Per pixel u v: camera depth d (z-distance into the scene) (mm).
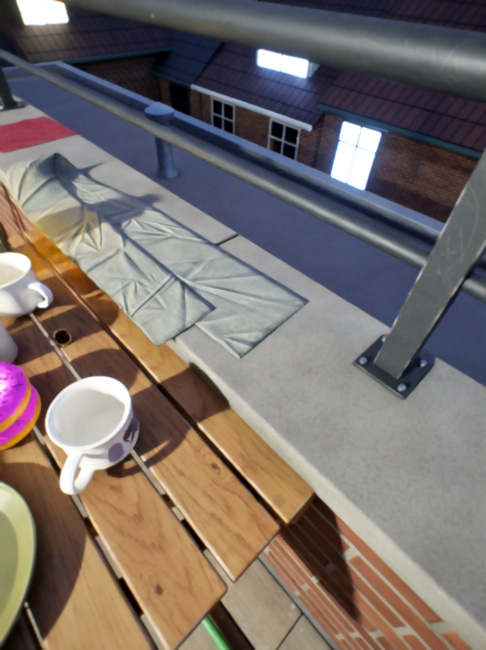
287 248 2039
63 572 353
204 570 357
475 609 311
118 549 367
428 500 373
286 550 735
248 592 933
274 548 804
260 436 457
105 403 460
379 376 476
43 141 1013
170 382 511
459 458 406
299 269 1906
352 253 2025
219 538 377
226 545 373
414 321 408
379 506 367
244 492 410
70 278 663
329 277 1866
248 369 483
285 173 2674
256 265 644
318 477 390
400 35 288
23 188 765
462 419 440
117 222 724
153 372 522
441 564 333
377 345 514
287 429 423
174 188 2506
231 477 421
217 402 491
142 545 370
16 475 415
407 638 490
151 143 3073
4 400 404
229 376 474
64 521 384
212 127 3138
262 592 934
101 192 813
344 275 1882
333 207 436
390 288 1820
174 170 2629
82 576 351
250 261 652
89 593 342
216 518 390
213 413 479
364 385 471
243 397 452
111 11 541
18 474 416
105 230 695
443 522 359
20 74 4441
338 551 521
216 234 711
